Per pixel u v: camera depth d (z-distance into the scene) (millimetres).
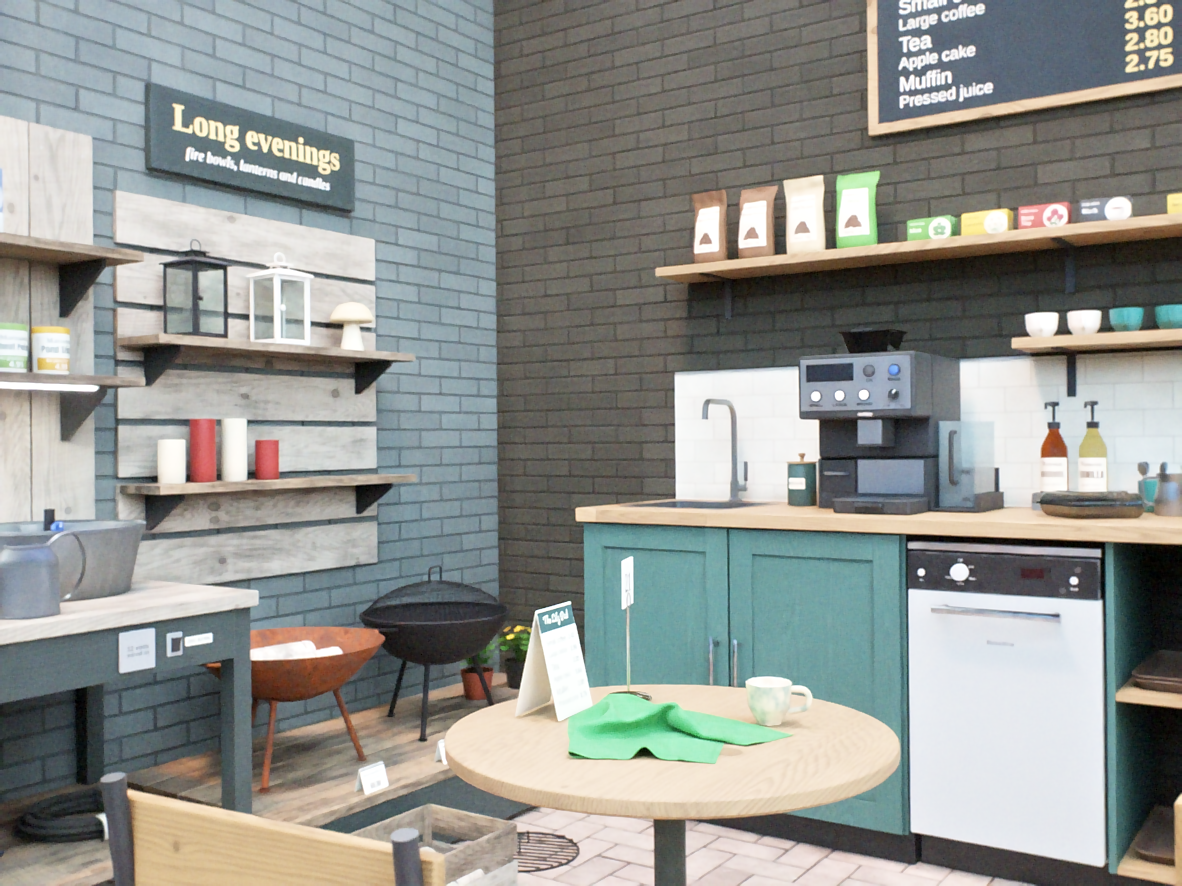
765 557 3245
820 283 3784
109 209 3163
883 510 3126
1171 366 3197
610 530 3526
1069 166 3354
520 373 4477
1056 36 3347
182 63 3361
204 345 3173
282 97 3667
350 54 3912
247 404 3517
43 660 2317
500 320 4531
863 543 3077
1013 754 2867
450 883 2789
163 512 3176
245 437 3358
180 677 3335
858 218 3567
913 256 3496
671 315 4099
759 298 3907
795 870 3038
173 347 3150
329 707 3805
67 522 2923
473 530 4418
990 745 2898
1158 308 3086
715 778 1340
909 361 3105
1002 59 3432
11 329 2754
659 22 4124
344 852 961
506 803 3419
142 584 2893
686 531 3378
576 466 4330
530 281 4448
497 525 4538
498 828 2945
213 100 3411
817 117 3789
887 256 3492
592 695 1783
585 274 4305
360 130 3947
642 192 4165
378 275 4011
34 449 2957
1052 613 2766
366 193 3968
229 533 3475
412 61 4164
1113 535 2714
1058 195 3371
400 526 4089
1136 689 2789
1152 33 3206
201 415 3380
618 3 4221
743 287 3941
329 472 3816
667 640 3424
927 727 2987
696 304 4043
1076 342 3135
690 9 4053
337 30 3864
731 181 3965
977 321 3502
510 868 2896
